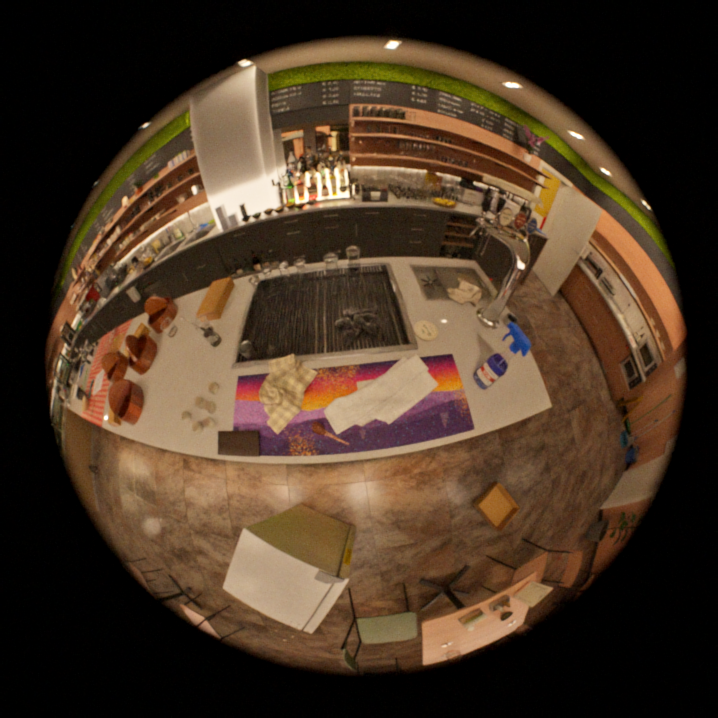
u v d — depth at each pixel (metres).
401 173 1.681
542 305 2.401
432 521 1.180
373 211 1.629
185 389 0.652
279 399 0.595
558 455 1.322
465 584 0.787
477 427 0.611
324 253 1.984
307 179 1.558
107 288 1.233
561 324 2.231
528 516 1.061
